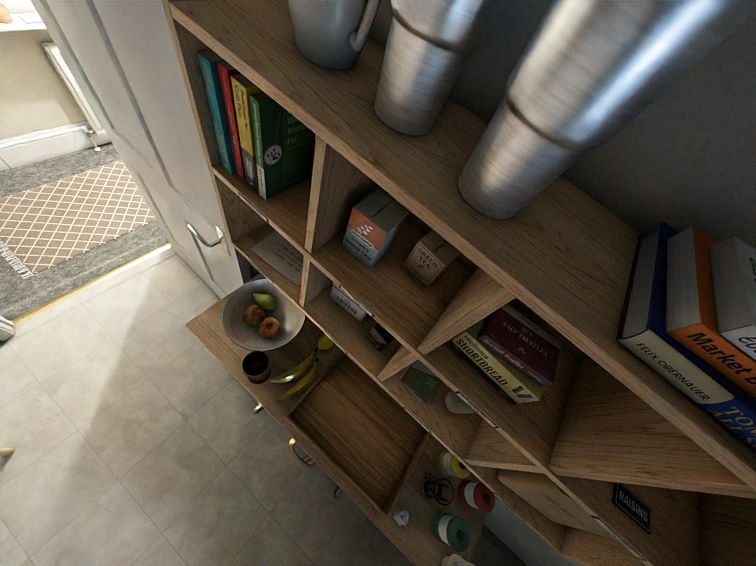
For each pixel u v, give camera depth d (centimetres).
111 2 56.5
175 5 32.2
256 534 138.1
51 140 200.5
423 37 24.0
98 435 139.8
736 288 22.5
